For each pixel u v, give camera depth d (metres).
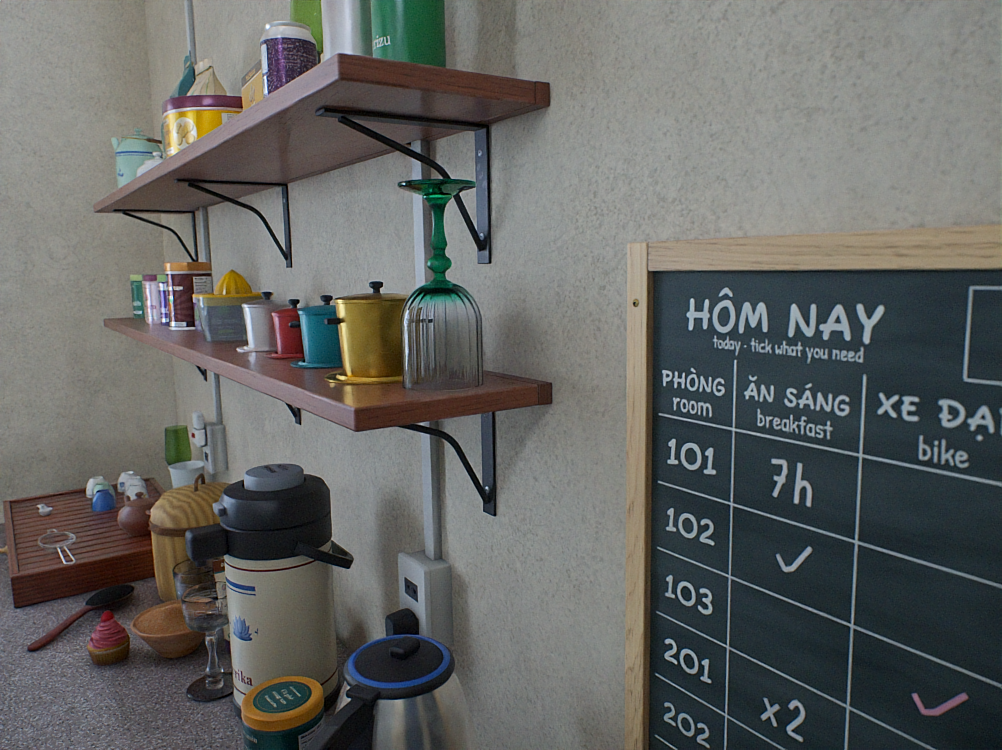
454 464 0.949
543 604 0.817
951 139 0.435
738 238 0.540
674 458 0.622
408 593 0.997
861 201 0.483
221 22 1.588
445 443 0.963
